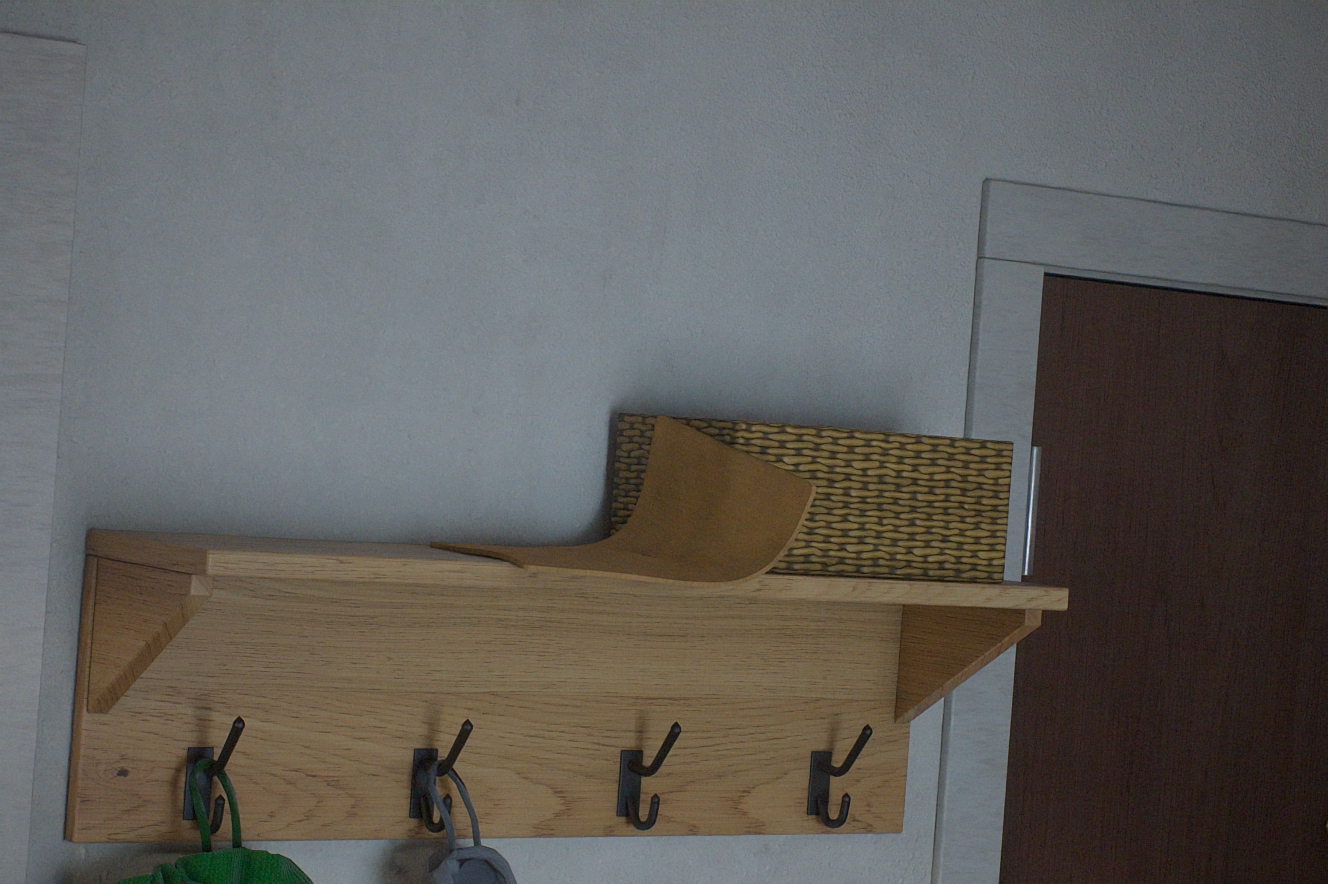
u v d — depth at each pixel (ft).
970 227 9.201
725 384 8.735
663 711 8.586
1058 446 9.426
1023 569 9.316
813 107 8.864
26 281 7.515
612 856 8.591
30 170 7.509
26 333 7.521
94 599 7.636
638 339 8.567
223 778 7.749
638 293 8.560
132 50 7.701
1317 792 10.102
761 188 8.775
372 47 8.071
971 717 9.223
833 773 8.816
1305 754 10.064
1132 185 9.548
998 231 9.202
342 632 8.021
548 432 8.418
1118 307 9.537
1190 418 9.722
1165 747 9.722
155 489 7.784
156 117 7.744
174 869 7.496
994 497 8.403
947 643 8.848
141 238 7.735
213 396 7.862
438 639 8.180
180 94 7.777
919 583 8.228
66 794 7.686
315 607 7.974
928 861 9.213
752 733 8.757
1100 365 9.506
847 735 8.944
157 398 7.777
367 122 8.072
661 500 8.208
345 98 8.034
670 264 8.615
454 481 8.262
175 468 7.812
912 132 9.066
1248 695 9.912
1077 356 9.453
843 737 8.936
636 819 8.481
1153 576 9.664
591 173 8.459
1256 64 9.816
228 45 7.844
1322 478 10.054
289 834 7.960
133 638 7.422
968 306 9.209
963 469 8.342
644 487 8.293
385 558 7.334
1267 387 9.901
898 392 9.077
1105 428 9.528
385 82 8.097
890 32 9.006
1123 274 9.501
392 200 8.123
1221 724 9.851
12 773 7.548
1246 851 9.936
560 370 8.431
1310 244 9.917
